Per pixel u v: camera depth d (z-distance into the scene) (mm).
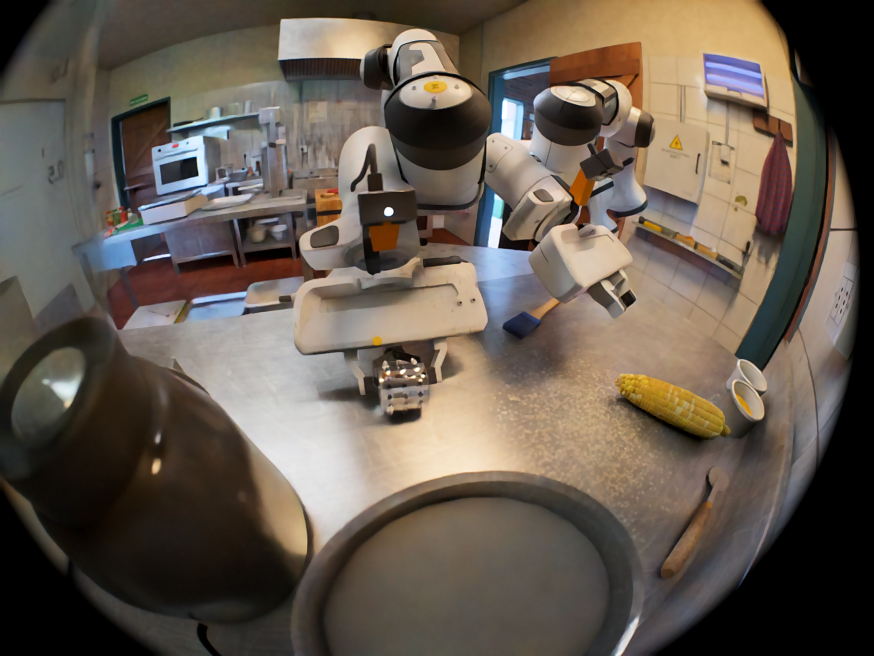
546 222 308
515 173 330
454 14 1919
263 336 343
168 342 303
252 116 2268
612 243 305
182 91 1888
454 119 193
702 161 697
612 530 71
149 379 87
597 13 911
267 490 107
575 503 95
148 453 56
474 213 3078
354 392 272
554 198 282
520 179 326
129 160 2047
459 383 288
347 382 284
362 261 289
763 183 380
